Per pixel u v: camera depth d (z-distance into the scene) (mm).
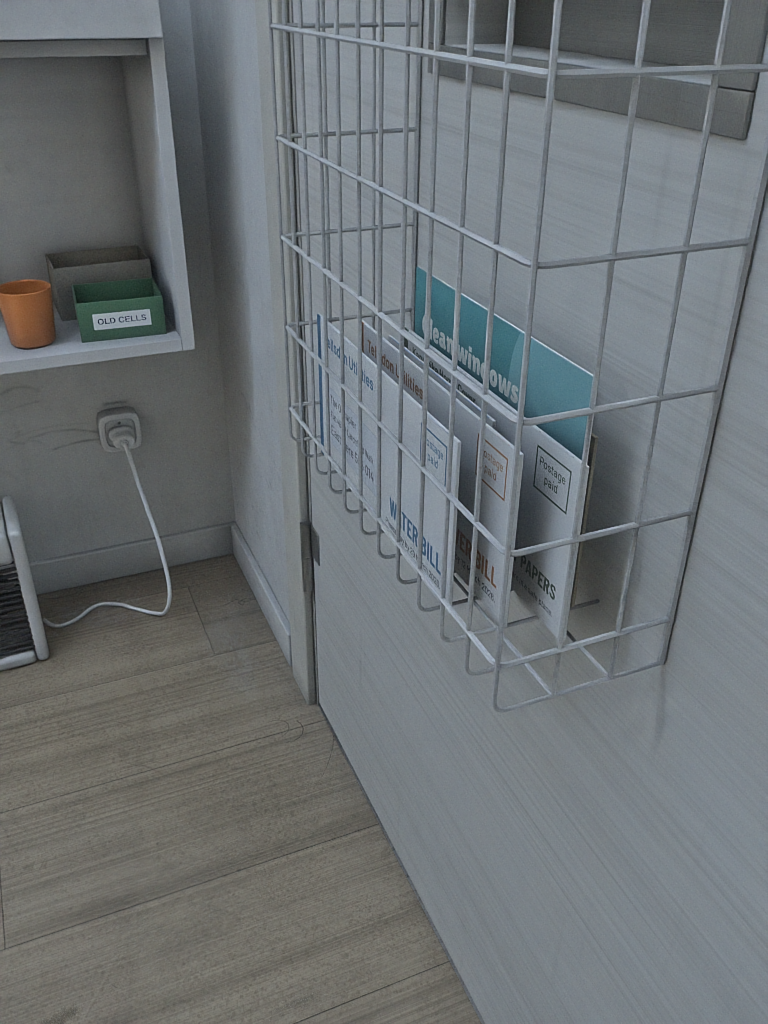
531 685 642
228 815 1096
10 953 939
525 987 759
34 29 921
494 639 684
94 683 1296
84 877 1019
